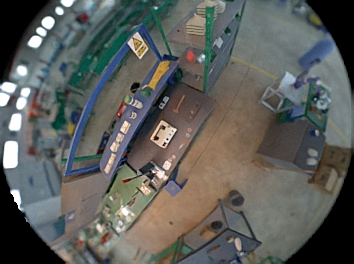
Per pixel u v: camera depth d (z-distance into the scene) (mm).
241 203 1346
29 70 6942
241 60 1932
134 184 1303
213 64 990
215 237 889
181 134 1226
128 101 679
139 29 522
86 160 851
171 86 1368
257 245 647
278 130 1270
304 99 1365
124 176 1370
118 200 1345
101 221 1404
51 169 3310
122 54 551
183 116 1253
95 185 973
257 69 1798
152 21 2754
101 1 9266
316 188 894
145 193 1219
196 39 647
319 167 948
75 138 545
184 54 1112
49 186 2556
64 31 9289
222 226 1377
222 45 991
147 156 1309
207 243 891
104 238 1133
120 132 881
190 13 725
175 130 1173
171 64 838
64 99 2870
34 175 2217
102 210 1424
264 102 1570
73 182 630
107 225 1223
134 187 1296
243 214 1365
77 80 2874
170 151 1231
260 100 1606
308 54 1077
